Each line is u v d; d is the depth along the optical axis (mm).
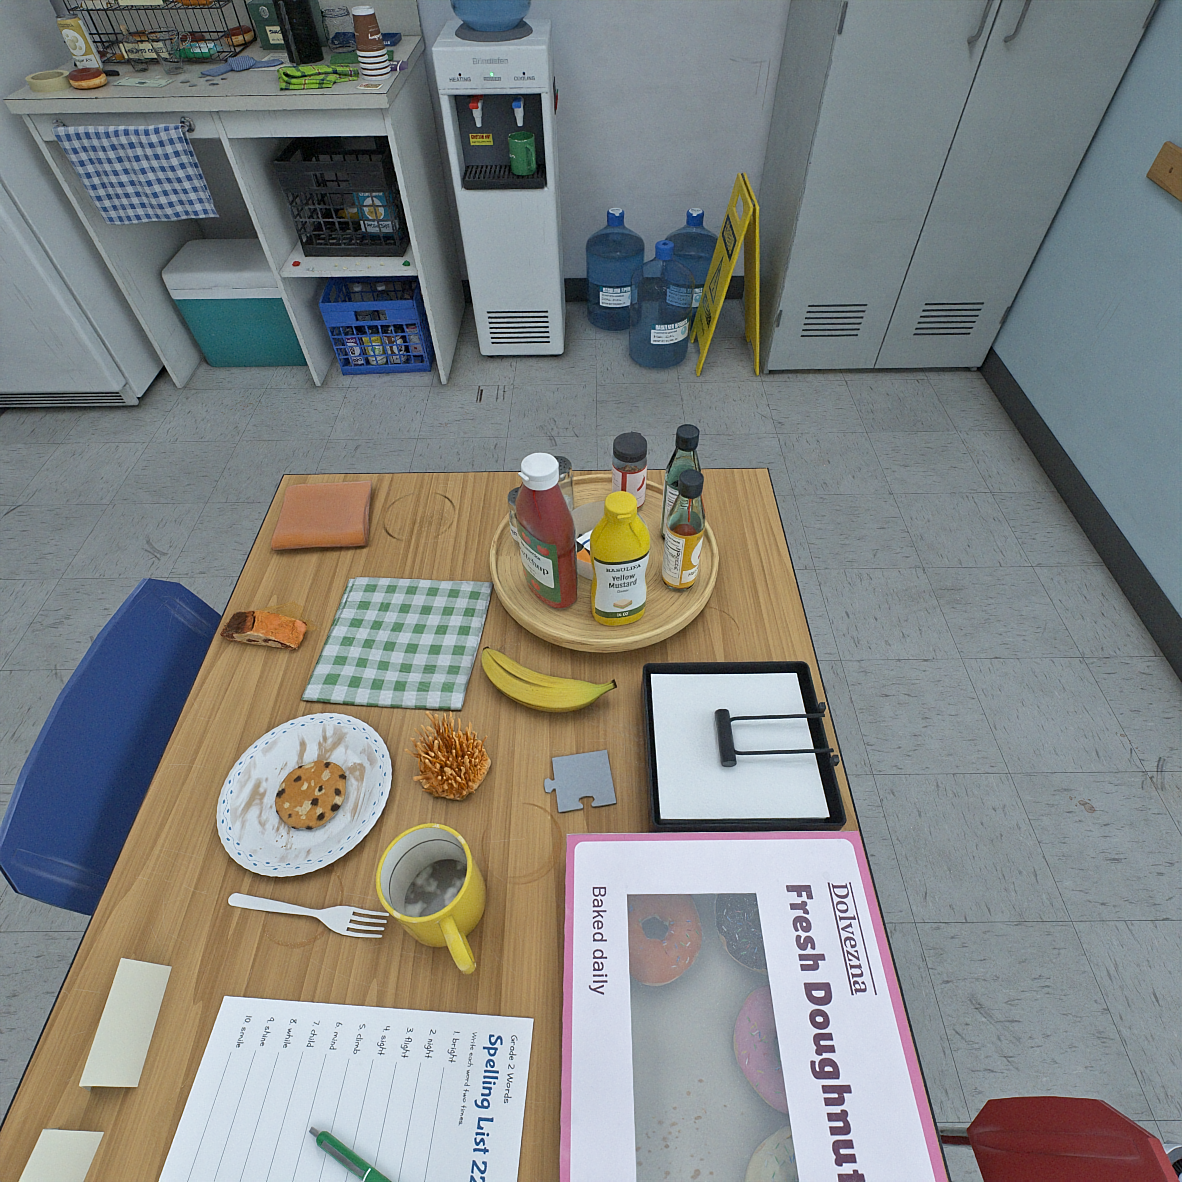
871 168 1948
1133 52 1743
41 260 1970
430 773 716
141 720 817
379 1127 539
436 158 2355
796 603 874
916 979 1247
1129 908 1320
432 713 778
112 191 1914
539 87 1905
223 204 2549
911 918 1313
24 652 1738
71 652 1736
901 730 1568
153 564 1927
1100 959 1264
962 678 1655
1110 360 1859
